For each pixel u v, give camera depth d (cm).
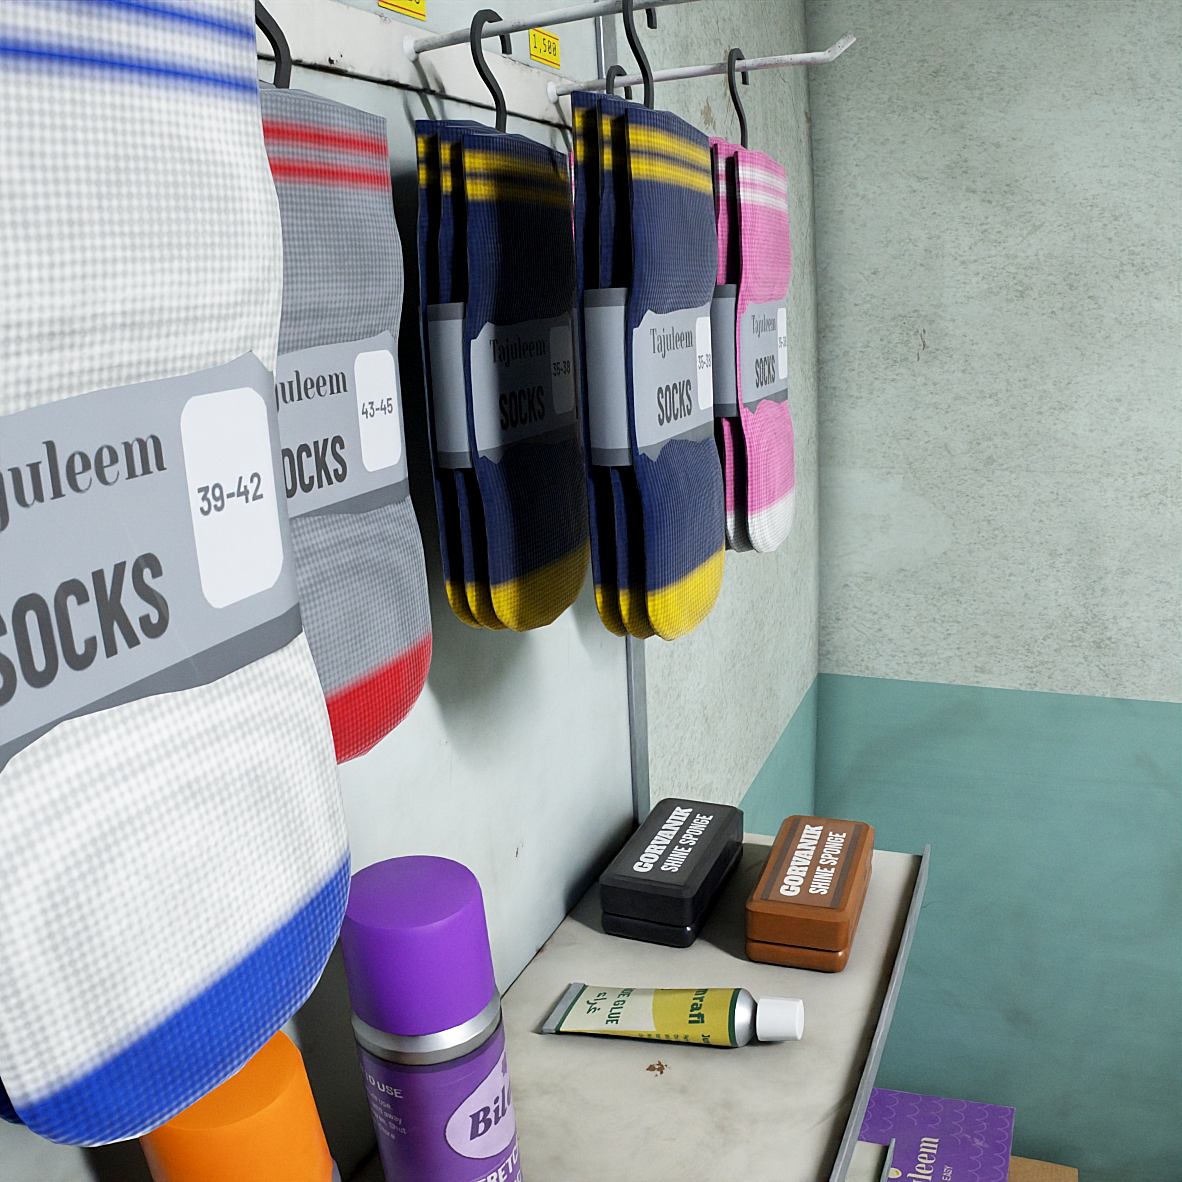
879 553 126.6
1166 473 109.8
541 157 38.2
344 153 27.4
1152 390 108.0
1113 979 128.7
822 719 135.8
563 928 57.3
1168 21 95.1
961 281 113.4
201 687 16.5
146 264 14.2
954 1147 127.2
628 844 58.6
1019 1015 135.9
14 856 12.9
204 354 15.9
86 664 14.3
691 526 37.6
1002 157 107.3
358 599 29.6
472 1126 33.9
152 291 14.4
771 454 48.0
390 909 32.3
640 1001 48.1
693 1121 42.2
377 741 31.3
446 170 34.5
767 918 51.7
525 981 52.7
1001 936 133.8
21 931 12.9
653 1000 47.9
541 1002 50.9
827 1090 43.4
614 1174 39.5
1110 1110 133.9
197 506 16.2
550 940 56.2
